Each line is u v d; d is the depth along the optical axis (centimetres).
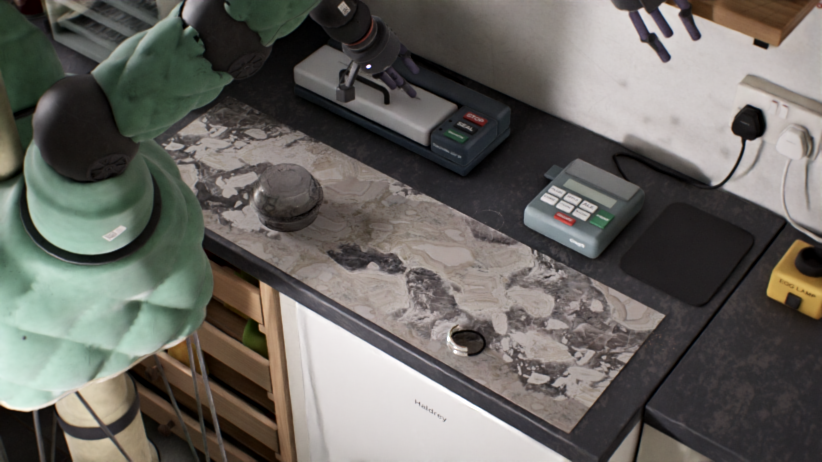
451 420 192.4
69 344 158.2
